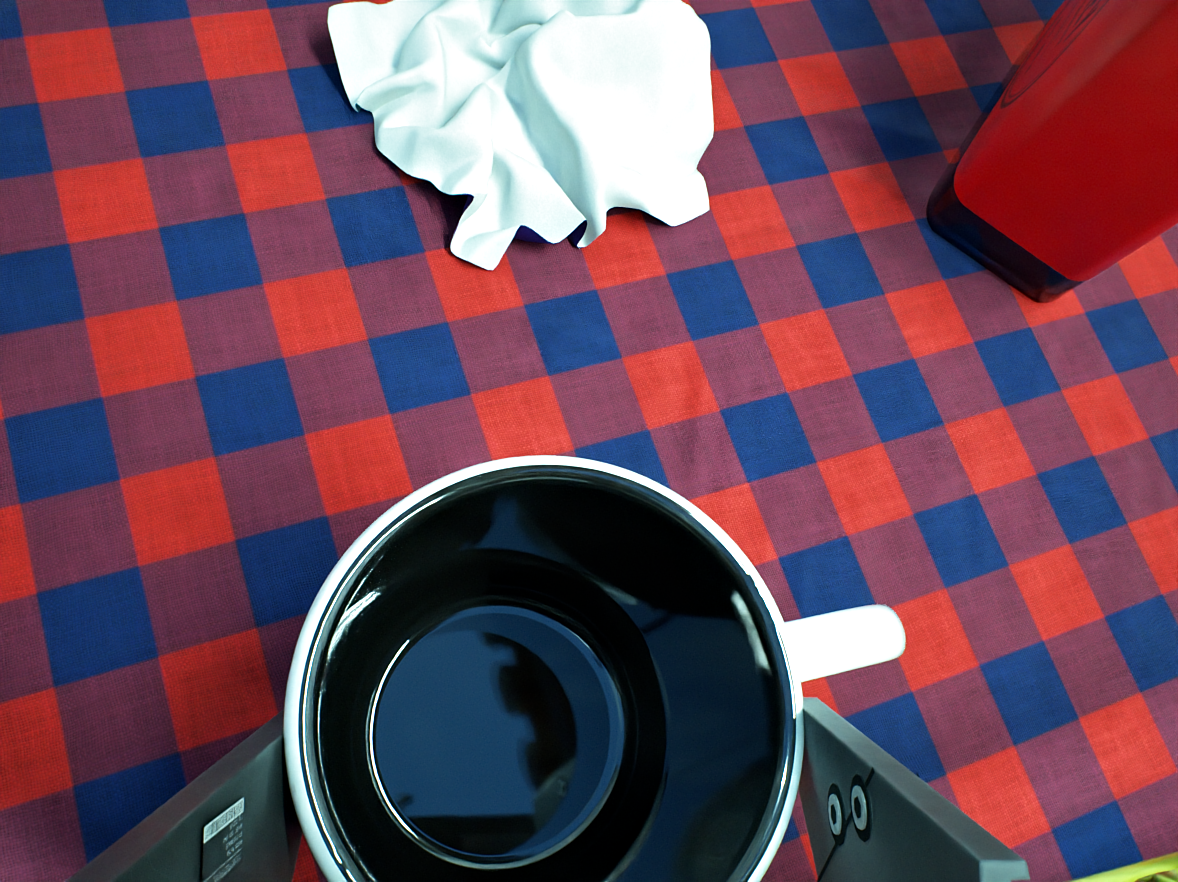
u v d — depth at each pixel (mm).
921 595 271
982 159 280
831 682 258
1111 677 275
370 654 223
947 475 286
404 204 279
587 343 276
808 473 277
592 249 287
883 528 276
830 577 268
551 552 205
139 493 238
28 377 241
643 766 225
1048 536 286
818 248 303
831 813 136
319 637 142
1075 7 288
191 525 238
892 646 179
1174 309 325
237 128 276
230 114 277
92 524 233
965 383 298
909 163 322
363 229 273
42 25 274
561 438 265
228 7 289
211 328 255
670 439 271
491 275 277
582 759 229
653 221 294
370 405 257
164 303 255
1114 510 294
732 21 327
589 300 281
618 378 274
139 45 278
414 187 281
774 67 324
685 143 292
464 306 272
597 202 273
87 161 263
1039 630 275
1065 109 245
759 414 280
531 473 157
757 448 276
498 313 273
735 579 159
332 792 148
